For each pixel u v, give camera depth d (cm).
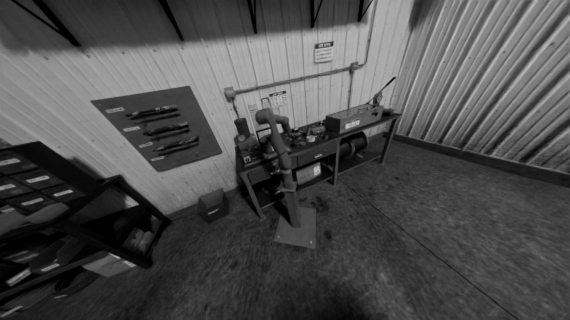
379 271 110.9
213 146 167.9
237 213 185.9
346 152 195.1
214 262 137.9
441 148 217.8
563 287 94.7
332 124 161.2
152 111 122.7
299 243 137.6
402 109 250.2
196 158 166.9
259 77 155.3
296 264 123.9
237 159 145.6
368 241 130.0
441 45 186.6
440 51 189.0
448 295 96.0
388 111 178.1
